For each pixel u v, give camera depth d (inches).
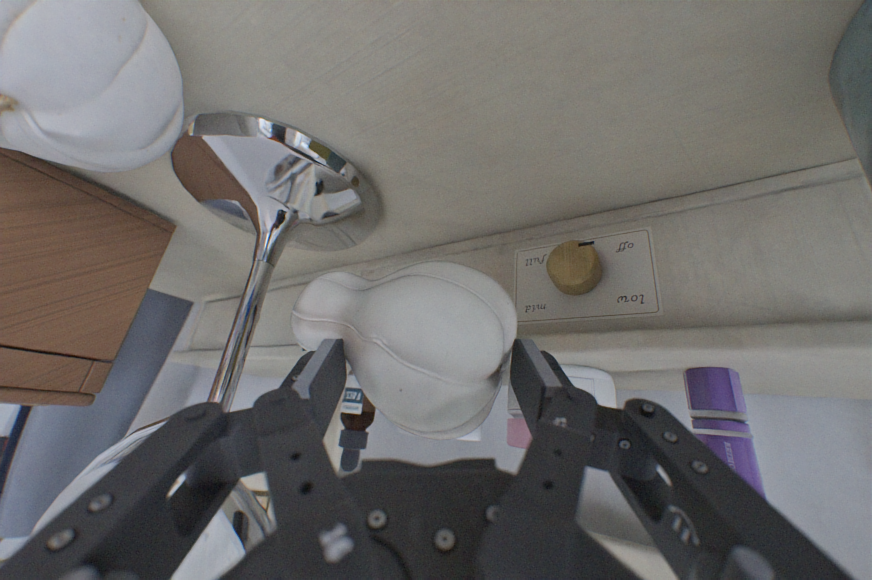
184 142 6.08
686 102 4.95
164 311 22.42
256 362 12.61
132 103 4.03
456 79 4.95
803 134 5.29
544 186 6.93
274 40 4.69
